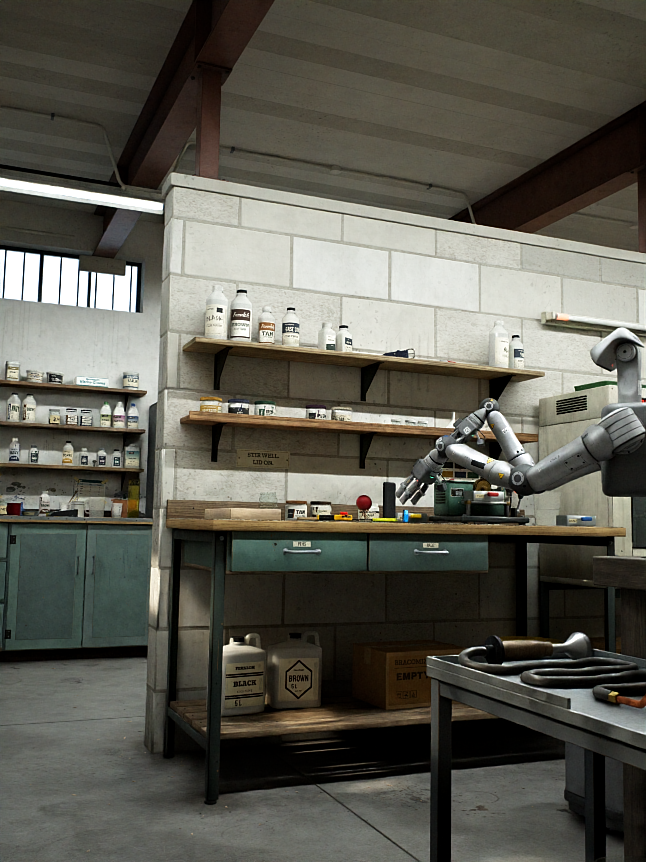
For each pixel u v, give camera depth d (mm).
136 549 5481
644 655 1584
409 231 3830
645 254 4319
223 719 2916
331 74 4230
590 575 3584
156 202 4908
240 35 3328
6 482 5845
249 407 3476
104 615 5372
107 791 2770
